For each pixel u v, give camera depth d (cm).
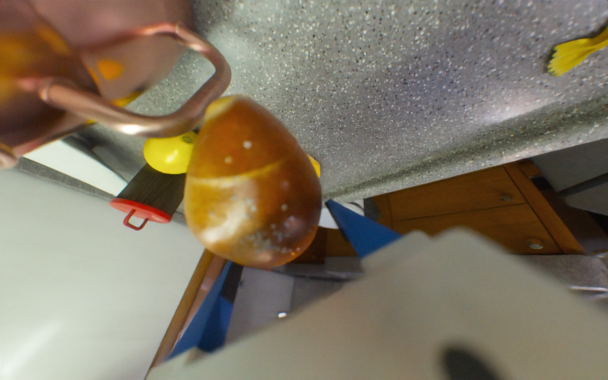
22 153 6.9
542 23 10.1
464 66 12.4
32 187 38.1
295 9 11.2
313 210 7.9
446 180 89.1
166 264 51.3
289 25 12.0
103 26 6.9
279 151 6.1
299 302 206.7
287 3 11.0
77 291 38.6
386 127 17.6
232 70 15.2
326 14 11.2
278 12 11.5
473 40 11.2
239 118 5.5
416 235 5.3
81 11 6.2
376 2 10.4
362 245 6.3
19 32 5.2
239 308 167.0
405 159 21.0
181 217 56.2
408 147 19.4
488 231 69.0
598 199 54.6
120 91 8.6
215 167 5.7
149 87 10.9
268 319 185.9
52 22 5.7
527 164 100.9
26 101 5.8
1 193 35.2
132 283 45.1
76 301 38.2
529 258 57.9
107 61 7.4
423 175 20.2
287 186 6.5
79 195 42.7
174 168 20.6
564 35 10.4
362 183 25.9
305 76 14.6
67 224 40.1
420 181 21.0
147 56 9.1
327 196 30.1
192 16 12.0
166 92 18.1
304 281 216.9
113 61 7.6
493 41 11.1
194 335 7.0
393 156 20.9
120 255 45.0
